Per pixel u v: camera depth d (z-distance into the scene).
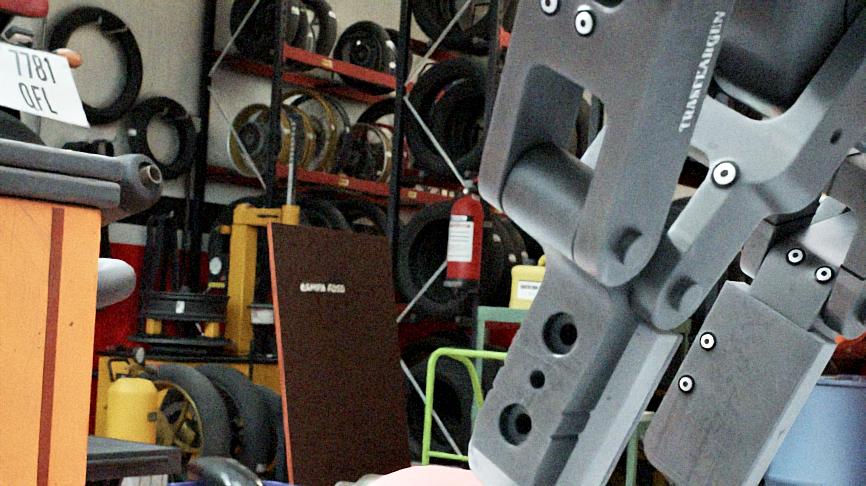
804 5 0.188
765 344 0.249
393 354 5.965
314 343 5.539
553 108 0.190
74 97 2.676
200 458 4.474
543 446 0.208
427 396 4.613
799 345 0.245
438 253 7.460
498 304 7.143
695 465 0.258
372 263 5.930
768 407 0.248
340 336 5.682
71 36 7.438
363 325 5.819
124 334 7.862
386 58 8.778
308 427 5.438
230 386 5.641
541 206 0.187
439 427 7.500
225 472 4.339
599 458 0.211
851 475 3.417
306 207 8.531
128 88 7.684
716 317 0.256
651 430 0.264
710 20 0.170
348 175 8.899
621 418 0.209
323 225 9.031
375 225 8.826
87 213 0.824
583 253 0.183
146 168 2.773
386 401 5.878
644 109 0.170
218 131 8.390
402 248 7.216
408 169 7.248
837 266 0.245
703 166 5.772
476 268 6.721
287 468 5.592
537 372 0.211
